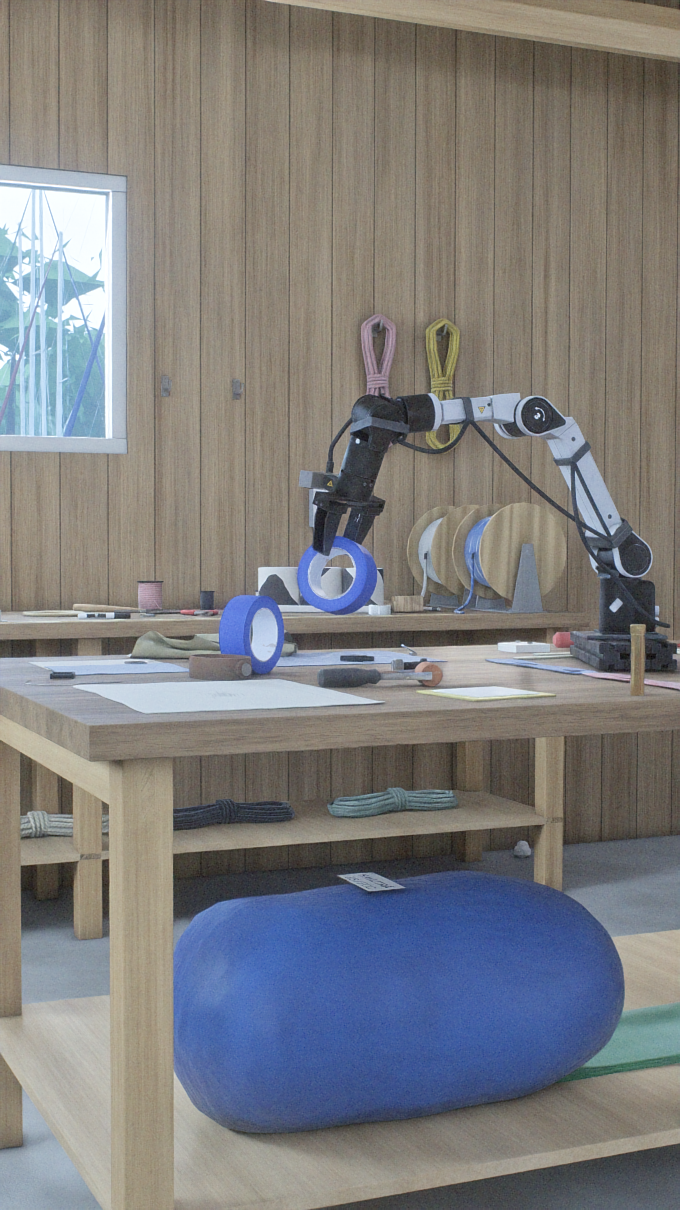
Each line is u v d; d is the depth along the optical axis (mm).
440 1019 2026
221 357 4649
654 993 2708
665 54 4540
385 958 2021
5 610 4424
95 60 4465
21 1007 2575
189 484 4625
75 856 3908
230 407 4666
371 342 4781
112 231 4519
